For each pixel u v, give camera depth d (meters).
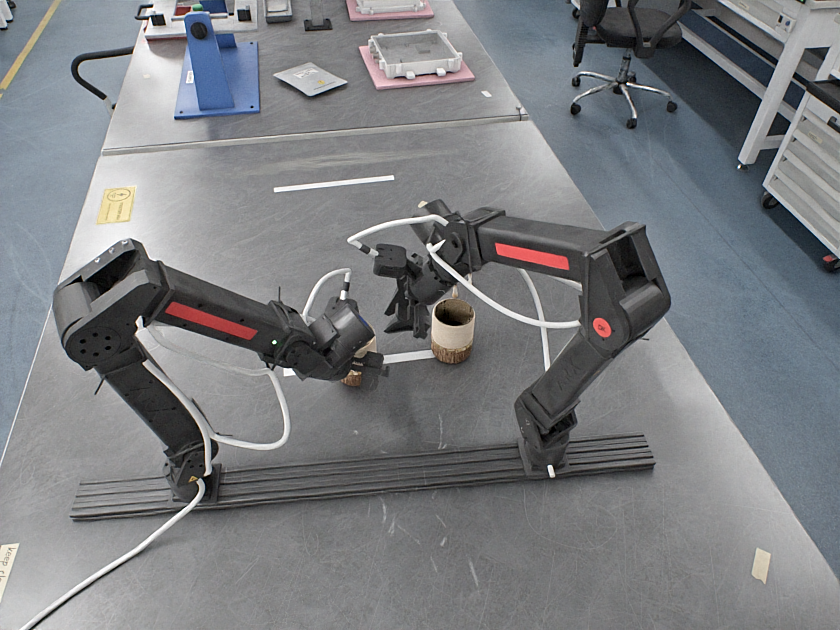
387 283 1.300
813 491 1.916
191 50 1.691
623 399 1.092
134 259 0.672
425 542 0.902
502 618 0.829
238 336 0.764
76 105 3.643
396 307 0.957
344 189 1.546
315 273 1.320
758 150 3.140
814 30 2.735
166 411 0.775
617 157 3.309
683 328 2.409
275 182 1.564
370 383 0.996
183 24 1.736
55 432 1.027
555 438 0.913
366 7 2.370
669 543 0.906
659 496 0.959
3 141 3.340
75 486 0.958
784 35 2.815
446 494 0.957
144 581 0.857
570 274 0.708
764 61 3.706
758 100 3.811
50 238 2.752
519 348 1.175
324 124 1.780
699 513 0.940
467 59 2.116
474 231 0.813
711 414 1.072
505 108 1.865
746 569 0.880
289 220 1.452
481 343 1.183
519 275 1.324
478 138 1.735
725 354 2.316
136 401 0.741
